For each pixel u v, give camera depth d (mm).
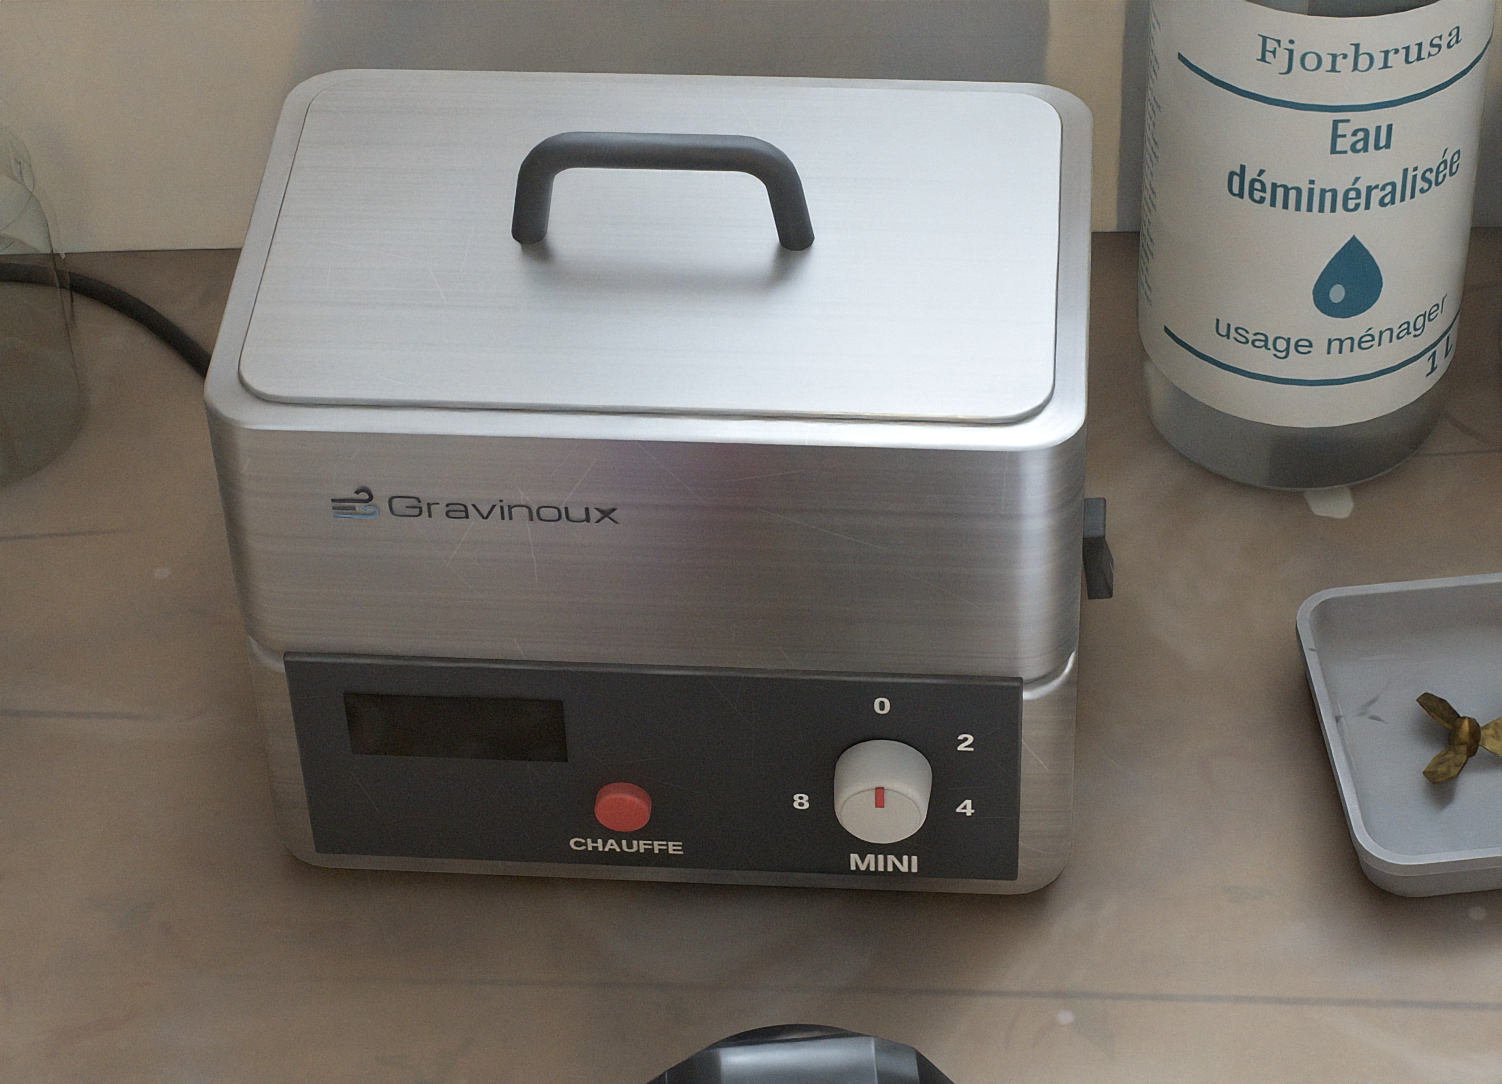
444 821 892
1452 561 986
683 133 878
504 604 844
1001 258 842
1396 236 945
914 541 821
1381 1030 875
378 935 907
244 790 942
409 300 838
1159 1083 867
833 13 1040
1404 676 954
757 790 876
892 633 841
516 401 813
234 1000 894
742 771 872
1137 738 945
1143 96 1058
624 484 816
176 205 1088
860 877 897
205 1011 891
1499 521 997
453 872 909
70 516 1016
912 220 852
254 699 965
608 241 850
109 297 1075
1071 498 817
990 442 802
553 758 874
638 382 816
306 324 833
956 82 892
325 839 900
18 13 1041
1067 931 901
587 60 1051
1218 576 985
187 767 948
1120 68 1051
